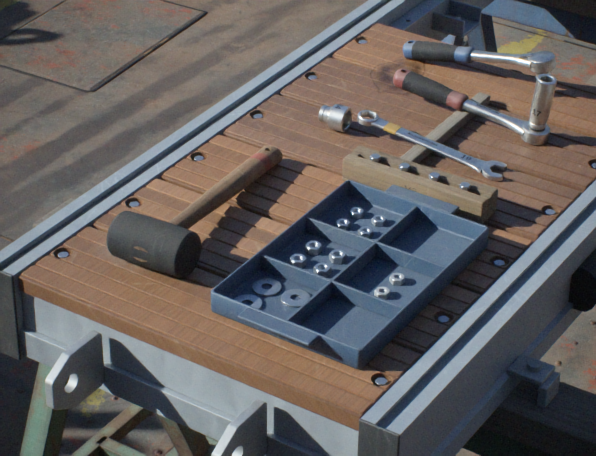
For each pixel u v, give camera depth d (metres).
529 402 2.099
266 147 2.316
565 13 3.175
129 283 2.078
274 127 2.413
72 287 2.069
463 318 2.024
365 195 2.230
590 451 2.044
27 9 4.457
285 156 2.357
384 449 1.859
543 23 3.212
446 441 1.983
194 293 2.062
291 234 2.142
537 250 2.152
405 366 1.944
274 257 2.121
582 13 3.138
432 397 1.896
